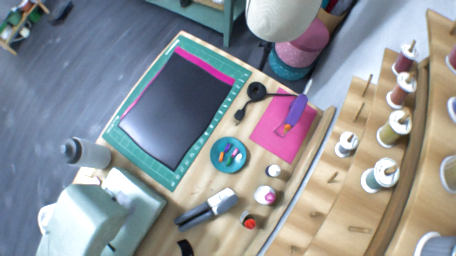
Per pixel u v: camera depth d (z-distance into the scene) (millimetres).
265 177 581
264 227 512
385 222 159
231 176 580
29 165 1264
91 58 1507
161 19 1604
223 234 539
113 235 349
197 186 571
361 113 313
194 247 527
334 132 317
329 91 768
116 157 584
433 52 124
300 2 480
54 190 1232
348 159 291
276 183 577
